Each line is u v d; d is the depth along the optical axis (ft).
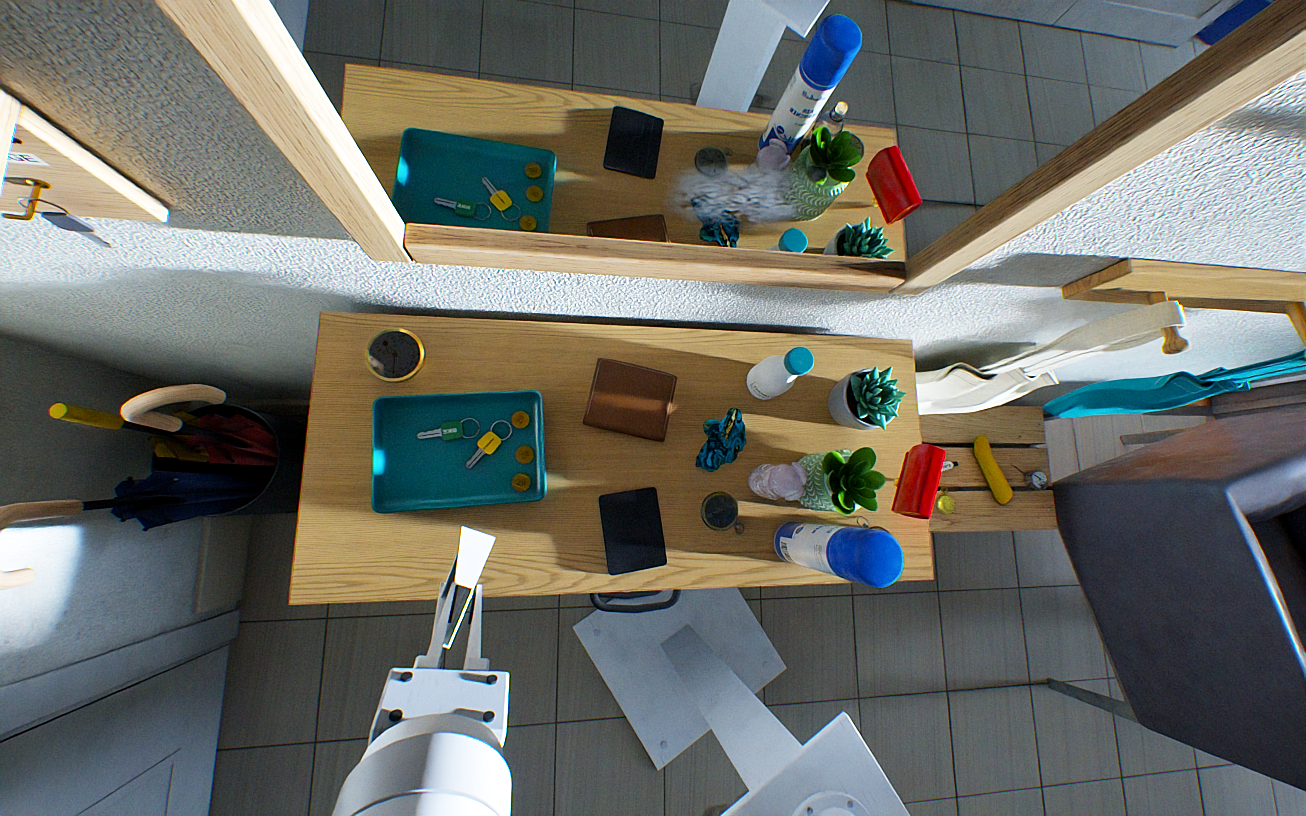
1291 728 3.761
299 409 4.700
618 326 2.460
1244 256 1.919
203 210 1.556
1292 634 3.723
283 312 2.405
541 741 4.905
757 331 2.743
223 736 4.491
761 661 5.332
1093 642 6.060
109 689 3.336
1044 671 5.895
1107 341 2.208
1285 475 3.945
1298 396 6.076
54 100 1.125
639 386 2.370
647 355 2.461
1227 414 6.763
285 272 1.984
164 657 3.784
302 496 2.114
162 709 3.839
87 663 3.176
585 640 5.076
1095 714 5.917
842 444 2.557
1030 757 5.704
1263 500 3.965
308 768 4.558
